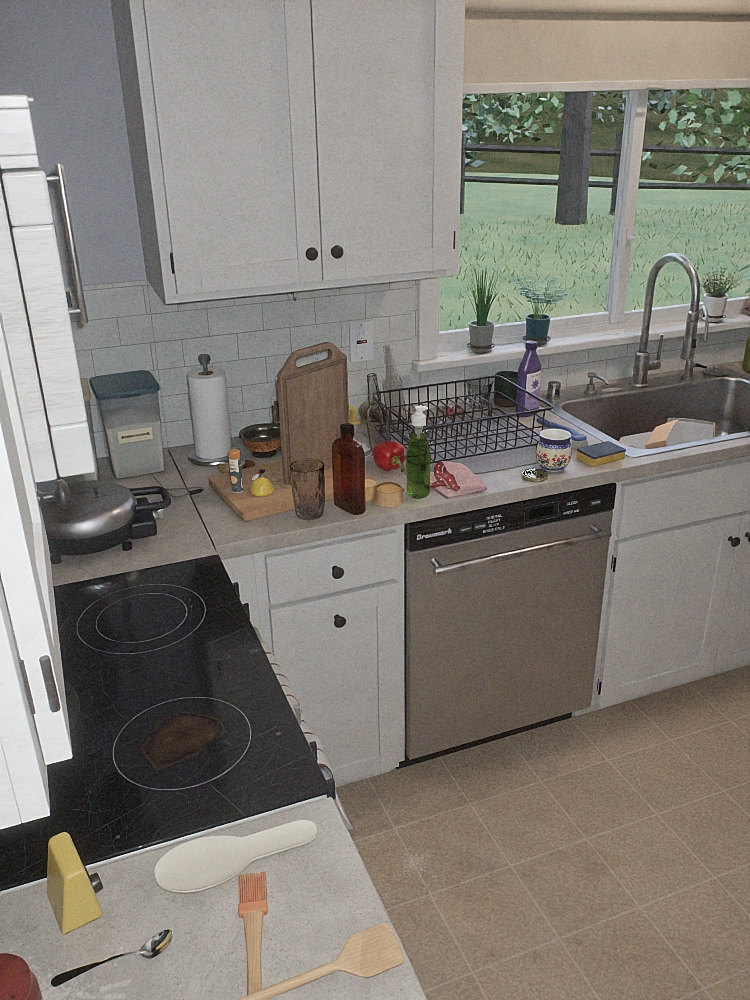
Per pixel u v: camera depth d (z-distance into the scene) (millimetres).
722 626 2710
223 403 2304
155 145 1855
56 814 1206
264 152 1931
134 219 2190
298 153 1951
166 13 1748
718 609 2671
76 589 1759
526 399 2604
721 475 2445
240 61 1840
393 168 2053
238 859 1132
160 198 1901
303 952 1022
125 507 1893
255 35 1831
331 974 996
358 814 2411
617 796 2457
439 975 1973
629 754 2609
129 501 1915
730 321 2997
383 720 2339
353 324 2507
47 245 829
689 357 2624
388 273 2145
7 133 782
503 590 2311
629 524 2389
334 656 2201
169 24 1758
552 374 2840
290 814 1215
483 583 2275
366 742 2359
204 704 1426
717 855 2265
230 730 1368
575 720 2751
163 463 2294
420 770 2561
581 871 2226
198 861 1139
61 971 1004
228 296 2042
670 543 2477
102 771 1290
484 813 2407
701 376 2958
